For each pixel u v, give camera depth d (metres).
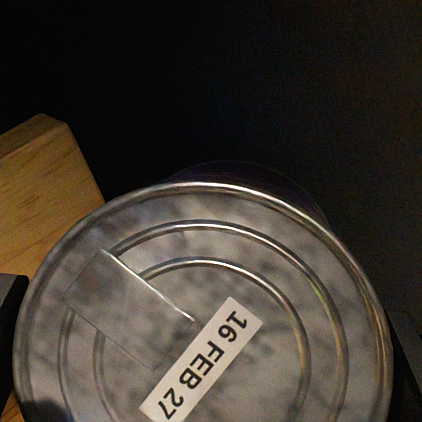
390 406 0.143
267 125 0.488
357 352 0.142
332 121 0.427
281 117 0.468
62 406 0.147
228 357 0.142
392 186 0.419
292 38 0.409
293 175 0.501
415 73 0.349
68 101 0.786
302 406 0.143
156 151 0.673
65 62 0.720
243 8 0.428
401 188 0.413
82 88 0.727
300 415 0.144
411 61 0.347
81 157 0.288
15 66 0.863
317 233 0.139
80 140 0.837
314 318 0.142
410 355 0.142
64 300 0.143
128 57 0.596
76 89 0.743
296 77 0.428
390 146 0.398
